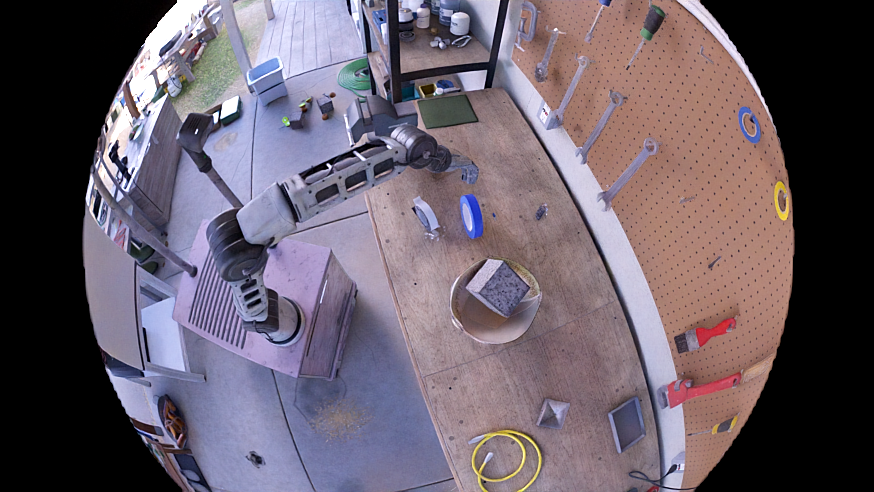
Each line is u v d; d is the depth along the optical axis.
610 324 0.869
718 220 0.442
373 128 1.039
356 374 1.610
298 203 0.529
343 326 1.555
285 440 1.410
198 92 2.561
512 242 0.962
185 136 0.542
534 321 0.870
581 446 0.718
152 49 2.441
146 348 1.260
